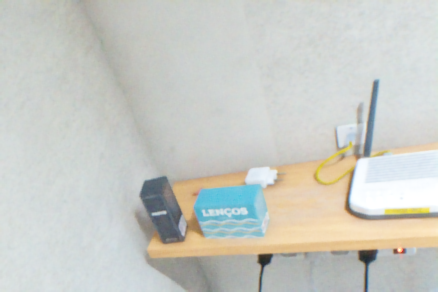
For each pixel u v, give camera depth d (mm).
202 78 818
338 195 774
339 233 722
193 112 880
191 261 1193
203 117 880
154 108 906
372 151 804
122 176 905
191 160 974
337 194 777
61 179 747
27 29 679
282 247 772
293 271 1126
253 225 780
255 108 824
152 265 1012
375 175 722
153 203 832
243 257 1156
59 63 741
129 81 880
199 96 848
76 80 779
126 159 917
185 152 963
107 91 858
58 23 738
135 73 861
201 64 798
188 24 752
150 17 767
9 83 649
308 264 1087
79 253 788
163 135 950
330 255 987
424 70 674
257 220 766
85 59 800
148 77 857
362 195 709
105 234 855
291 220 789
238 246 812
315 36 694
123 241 909
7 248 647
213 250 847
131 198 934
